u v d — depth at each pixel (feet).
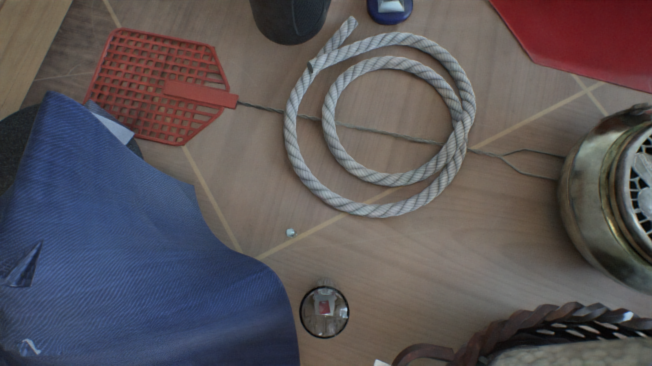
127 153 0.767
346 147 1.037
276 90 1.076
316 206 1.002
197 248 0.760
